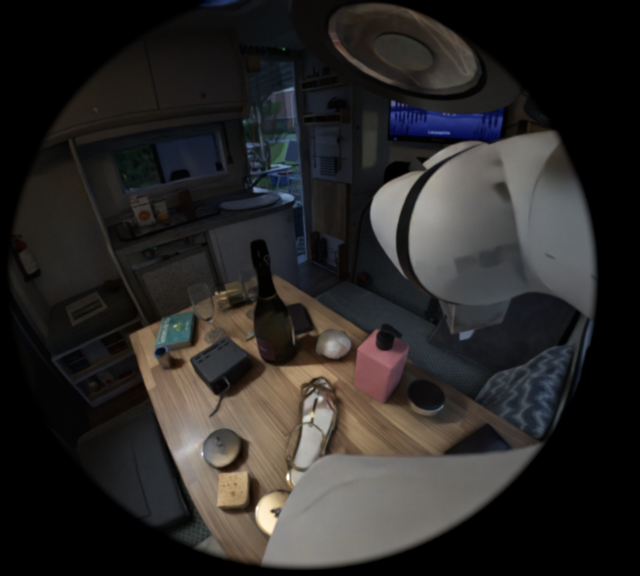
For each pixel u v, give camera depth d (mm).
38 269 1277
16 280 1100
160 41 1090
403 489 50
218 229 1443
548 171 78
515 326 789
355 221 2286
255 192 1889
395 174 1081
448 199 108
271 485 412
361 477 59
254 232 1568
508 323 805
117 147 1406
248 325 771
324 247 2605
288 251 1793
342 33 58
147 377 625
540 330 737
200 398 570
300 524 51
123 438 695
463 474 51
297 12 52
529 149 92
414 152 1071
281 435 490
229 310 839
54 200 1307
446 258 110
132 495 549
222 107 1418
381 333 488
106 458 634
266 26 1276
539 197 82
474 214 101
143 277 1305
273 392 574
